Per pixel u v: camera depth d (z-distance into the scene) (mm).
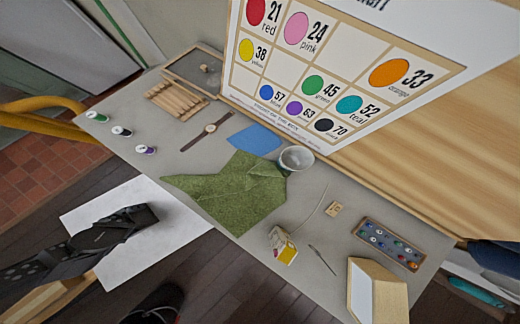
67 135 677
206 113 414
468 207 265
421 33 157
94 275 774
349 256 328
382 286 250
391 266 324
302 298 934
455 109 185
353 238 337
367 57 193
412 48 168
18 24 756
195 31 463
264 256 327
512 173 200
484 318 915
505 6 125
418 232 342
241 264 977
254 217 343
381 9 160
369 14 167
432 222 321
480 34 140
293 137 373
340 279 317
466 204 263
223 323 902
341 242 335
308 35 210
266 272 967
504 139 181
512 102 158
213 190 337
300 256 328
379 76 200
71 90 1176
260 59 273
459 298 940
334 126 291
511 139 178
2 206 1055
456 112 186
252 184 334
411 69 180
